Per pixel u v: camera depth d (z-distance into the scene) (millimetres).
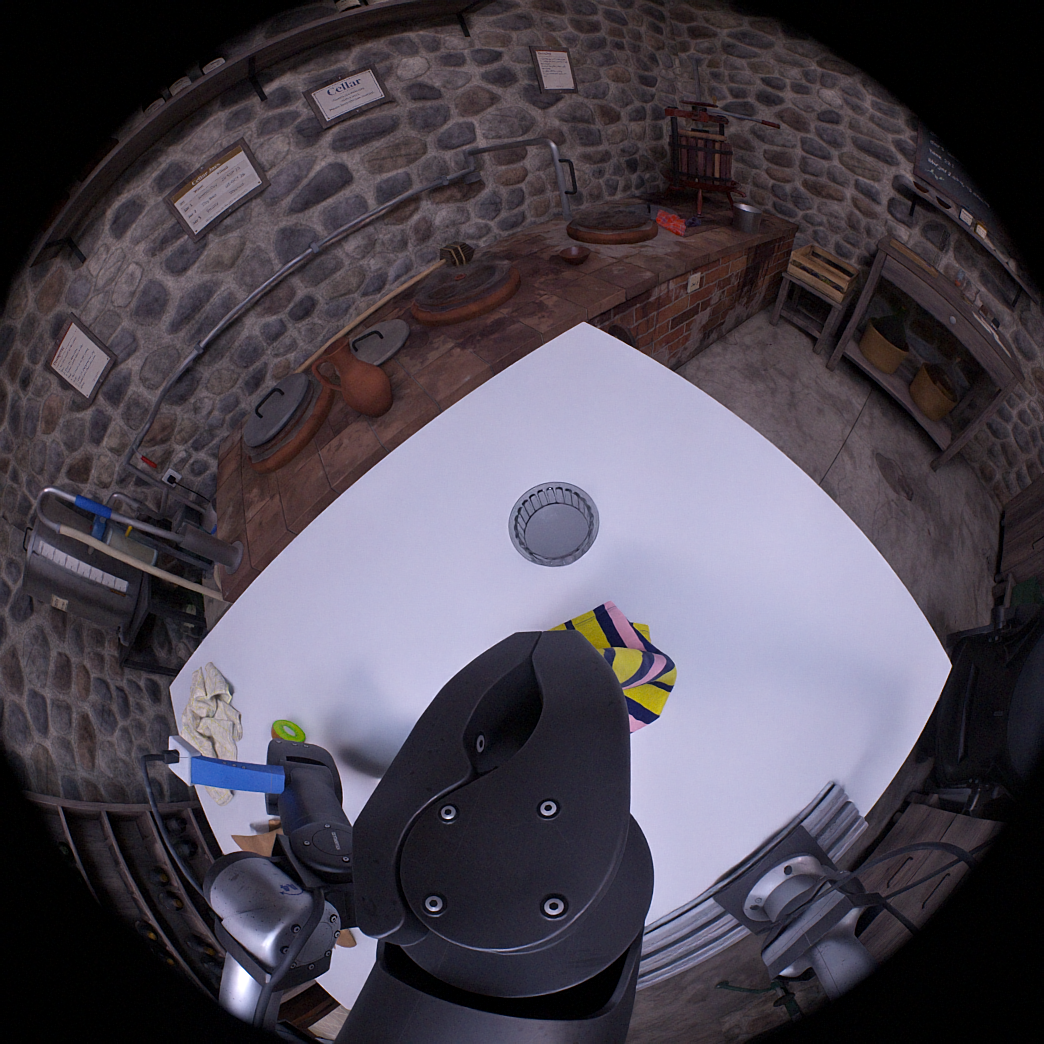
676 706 315
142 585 808
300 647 445
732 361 1415
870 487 992
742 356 1416
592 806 53
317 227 791
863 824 146
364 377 716
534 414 519
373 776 344
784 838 194
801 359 1334
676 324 1175
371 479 544
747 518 378
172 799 569
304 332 1089
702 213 1118
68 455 478
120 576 705
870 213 542
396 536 484
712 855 222
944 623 639
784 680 290
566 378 538
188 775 131
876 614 276
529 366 570
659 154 1117
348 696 398
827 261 1048
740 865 203
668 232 1028
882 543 893
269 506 821
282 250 767
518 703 112
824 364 1289
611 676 95
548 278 971
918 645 231
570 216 811
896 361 892
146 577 815
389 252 1056
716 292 1150
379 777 343
